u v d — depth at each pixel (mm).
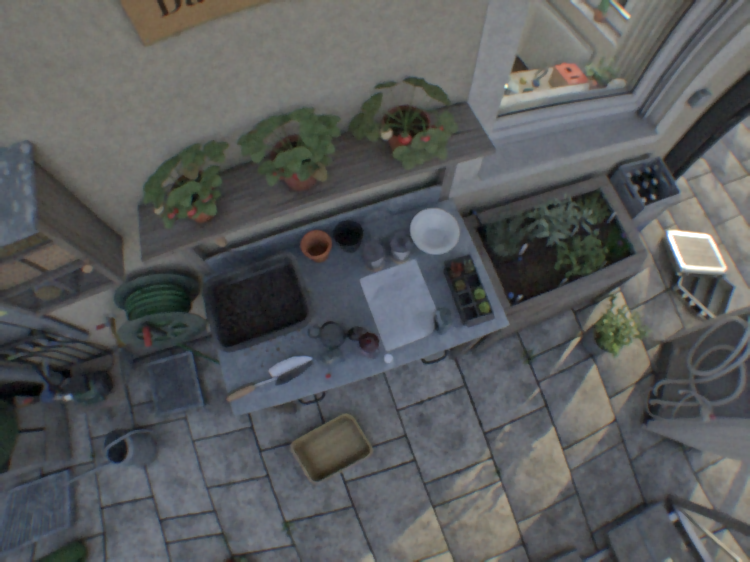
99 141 808
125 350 2043
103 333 1766
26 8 518
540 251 1879
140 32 608
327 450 2073
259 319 1385
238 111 931
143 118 817
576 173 1951
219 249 1489
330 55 874
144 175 986
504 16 893
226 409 2156
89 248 946
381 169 1085
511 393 2175
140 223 1042
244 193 1066
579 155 1767
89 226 971
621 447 2013
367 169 1085
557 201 1813
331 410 2160
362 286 1492
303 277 1509
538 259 1876
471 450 2065
